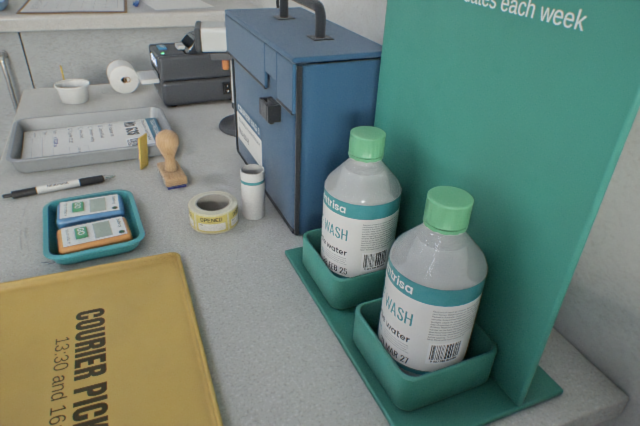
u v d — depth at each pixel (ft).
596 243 1.419
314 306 1.651
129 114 2.919
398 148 1.632
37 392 1.314
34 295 1.630
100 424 1.239
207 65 3.138
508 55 1.128
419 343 1.250
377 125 1.732
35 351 1.431
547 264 1.132
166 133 2.221
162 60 3.008
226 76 3.243
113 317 1.557
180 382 1.356
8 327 1.506
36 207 2.112
